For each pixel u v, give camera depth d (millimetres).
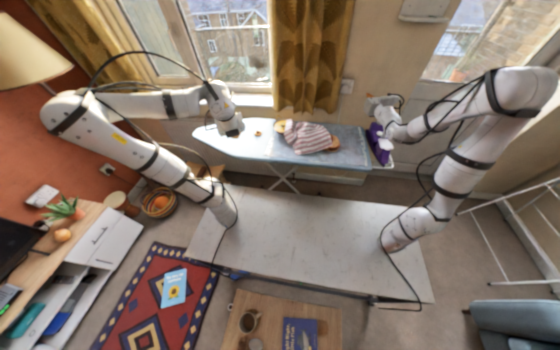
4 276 894
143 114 398
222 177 1743
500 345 818
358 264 732
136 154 397
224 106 455
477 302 963
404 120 1423
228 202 750
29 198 1037
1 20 698
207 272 1330
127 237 1384
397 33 806
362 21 796
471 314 1031
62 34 979
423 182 1809
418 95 1226
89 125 314
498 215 1525
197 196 579
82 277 1099
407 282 672
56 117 281
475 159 374
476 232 1437
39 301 996
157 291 1247
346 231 829
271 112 1315
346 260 745
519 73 267
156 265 1368
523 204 1389
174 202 1639
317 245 793
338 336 758
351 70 983
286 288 1252
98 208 1178
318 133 916
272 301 859
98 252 1169
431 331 1045
